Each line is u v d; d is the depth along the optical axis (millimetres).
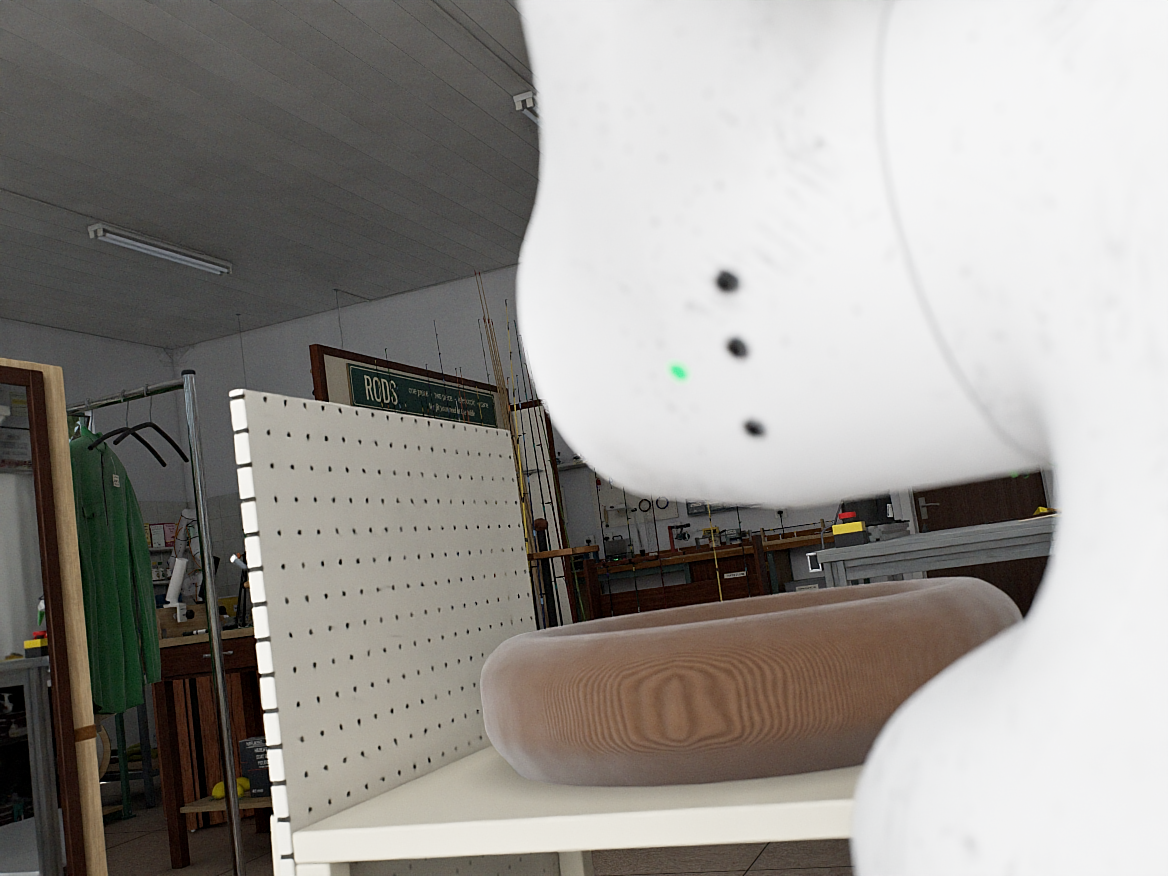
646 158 212
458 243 8387
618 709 781
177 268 8049
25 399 2079
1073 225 184
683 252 224
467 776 937
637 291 236
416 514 1046
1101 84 179
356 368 5157
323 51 5208
